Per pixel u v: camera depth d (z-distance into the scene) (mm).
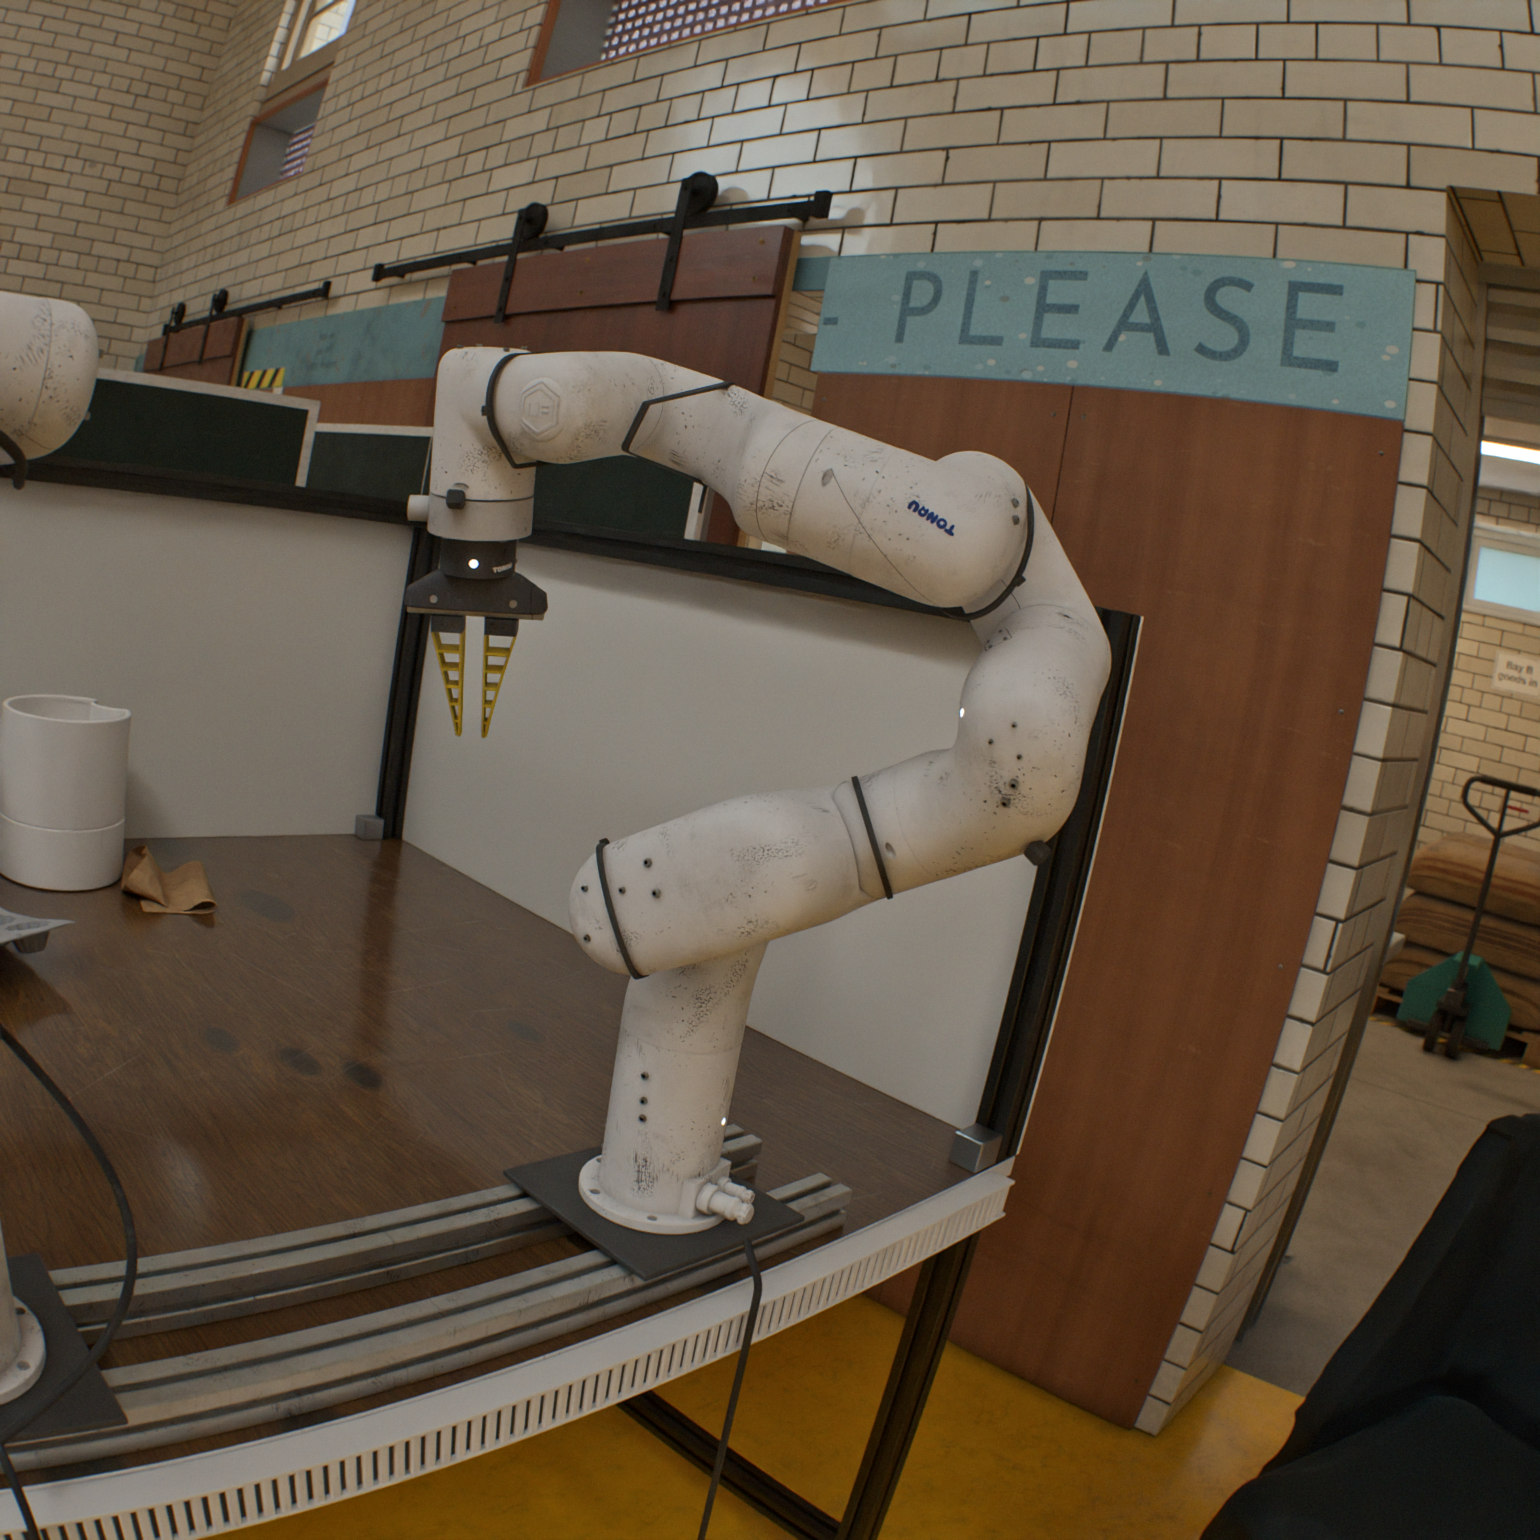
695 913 765
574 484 2226
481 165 3384
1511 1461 960
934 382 2253
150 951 1301
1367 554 1698
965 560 686
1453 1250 1111
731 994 881
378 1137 1018
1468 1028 4485
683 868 768
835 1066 1393
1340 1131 3495
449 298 3277
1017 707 684
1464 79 1521
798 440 710
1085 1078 2013
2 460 580
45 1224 724
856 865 787
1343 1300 2403
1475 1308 1160
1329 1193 3015
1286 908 1783
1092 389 2027
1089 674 726
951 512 685
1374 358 1685
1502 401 1920
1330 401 1741
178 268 5312
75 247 5151
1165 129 1922
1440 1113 3712
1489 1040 4411
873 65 2374
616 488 2167
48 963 1181
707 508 2099
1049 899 1176
